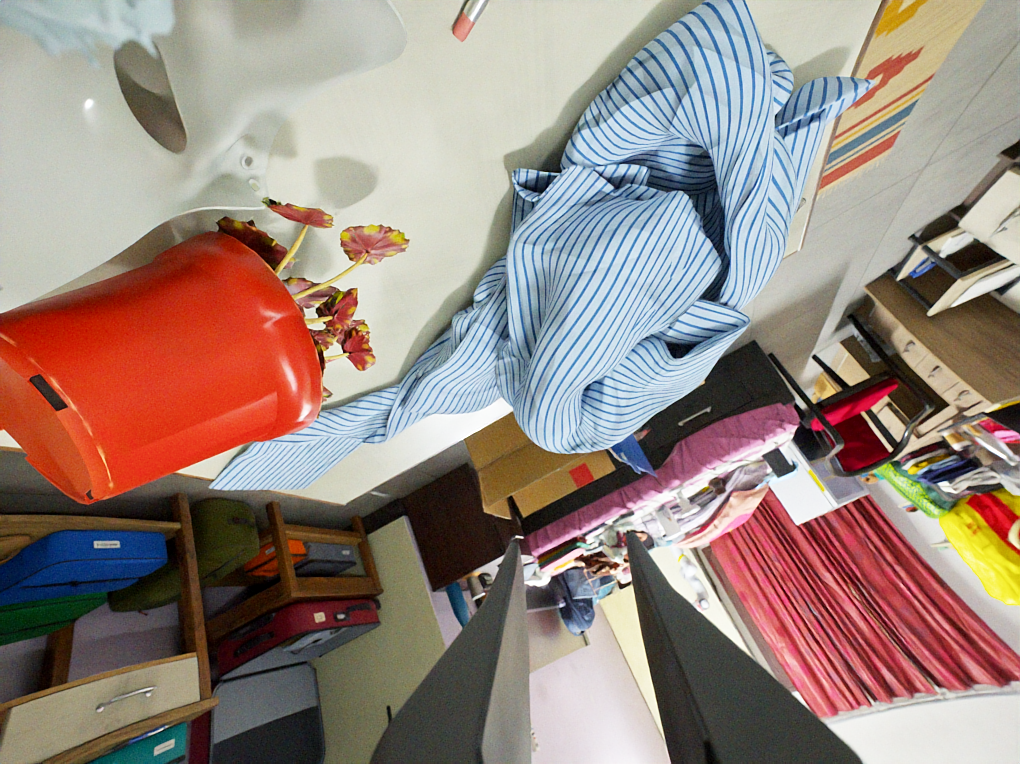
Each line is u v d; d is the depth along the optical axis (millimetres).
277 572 2499
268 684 2464
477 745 101
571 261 348
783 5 341
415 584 2790
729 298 376
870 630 5293
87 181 228
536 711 3188
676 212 333
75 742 1450
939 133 2005
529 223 359
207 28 223
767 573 5707
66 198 225
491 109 315
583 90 329
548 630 3859
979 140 2159
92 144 224
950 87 1813
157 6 68
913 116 1855
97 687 1517
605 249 338
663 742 5517
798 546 5673
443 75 288
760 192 314
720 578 5935
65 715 1453
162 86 246
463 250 404
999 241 2453
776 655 5487
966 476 3602
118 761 1549
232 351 256
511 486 1180
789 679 5487
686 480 3029
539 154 357
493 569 2889
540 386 386
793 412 2897
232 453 515
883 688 5173
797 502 4977
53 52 76
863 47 399
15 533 1607
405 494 2966
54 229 224
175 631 2371
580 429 438
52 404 218
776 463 3223
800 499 4948
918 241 2642
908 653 5225
